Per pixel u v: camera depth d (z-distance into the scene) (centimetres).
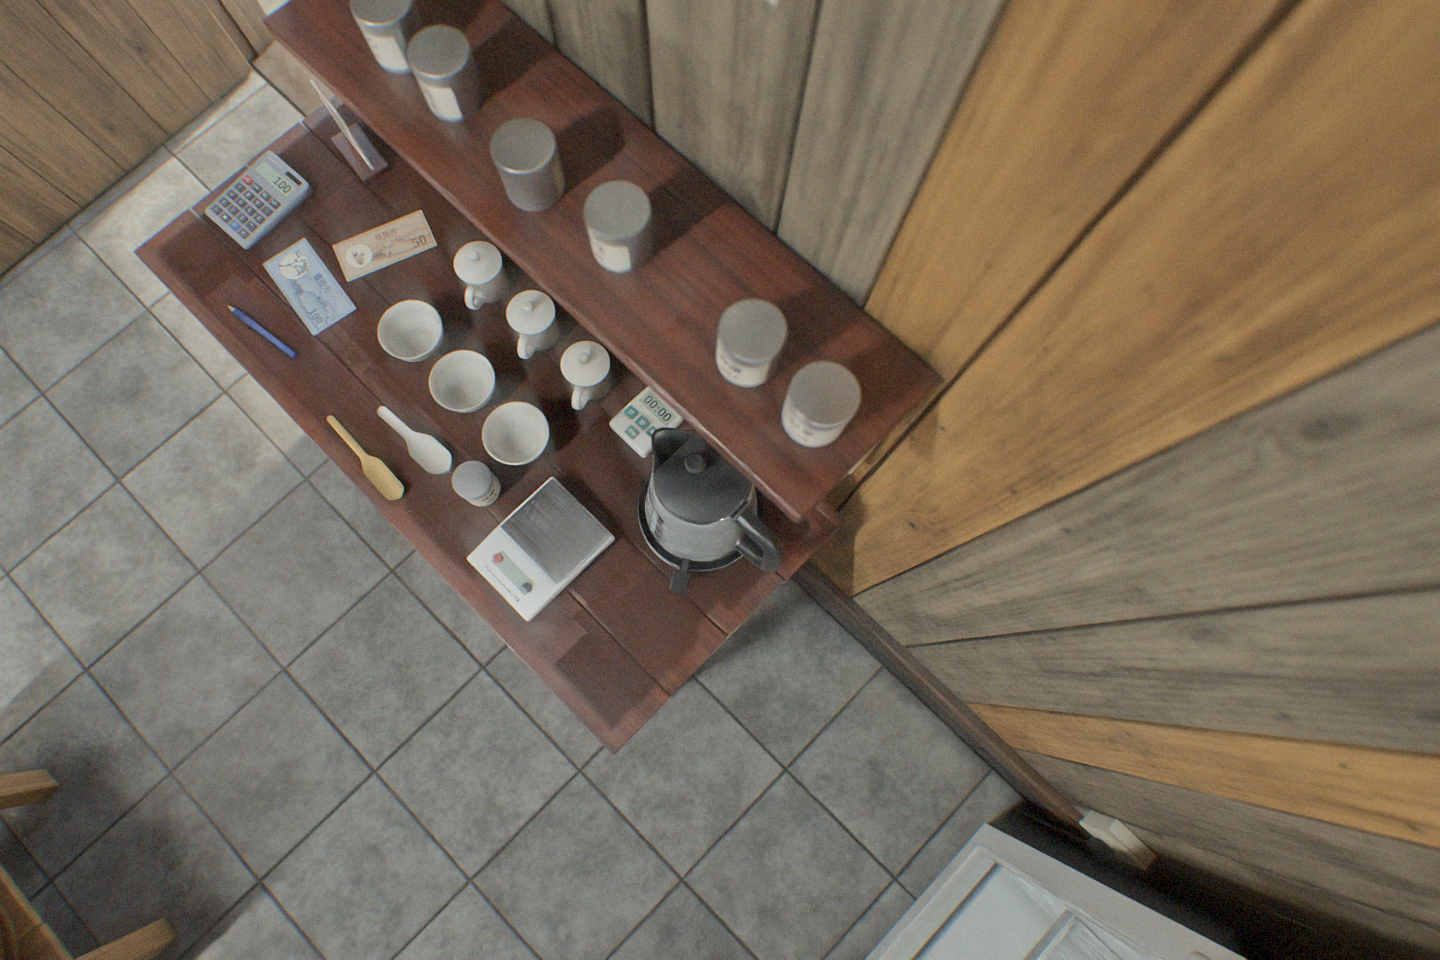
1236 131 32.8
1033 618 90.4
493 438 110.0
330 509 188.8
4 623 183.6
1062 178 41.3
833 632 181.0
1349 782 65.4
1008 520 76.2
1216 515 52.4
